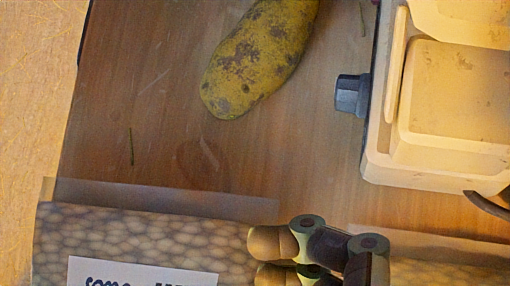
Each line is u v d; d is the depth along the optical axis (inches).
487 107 13.61
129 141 18.77
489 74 13.75
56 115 56.08
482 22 12.86
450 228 17.72
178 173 18.55
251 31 17.87
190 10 19.56
